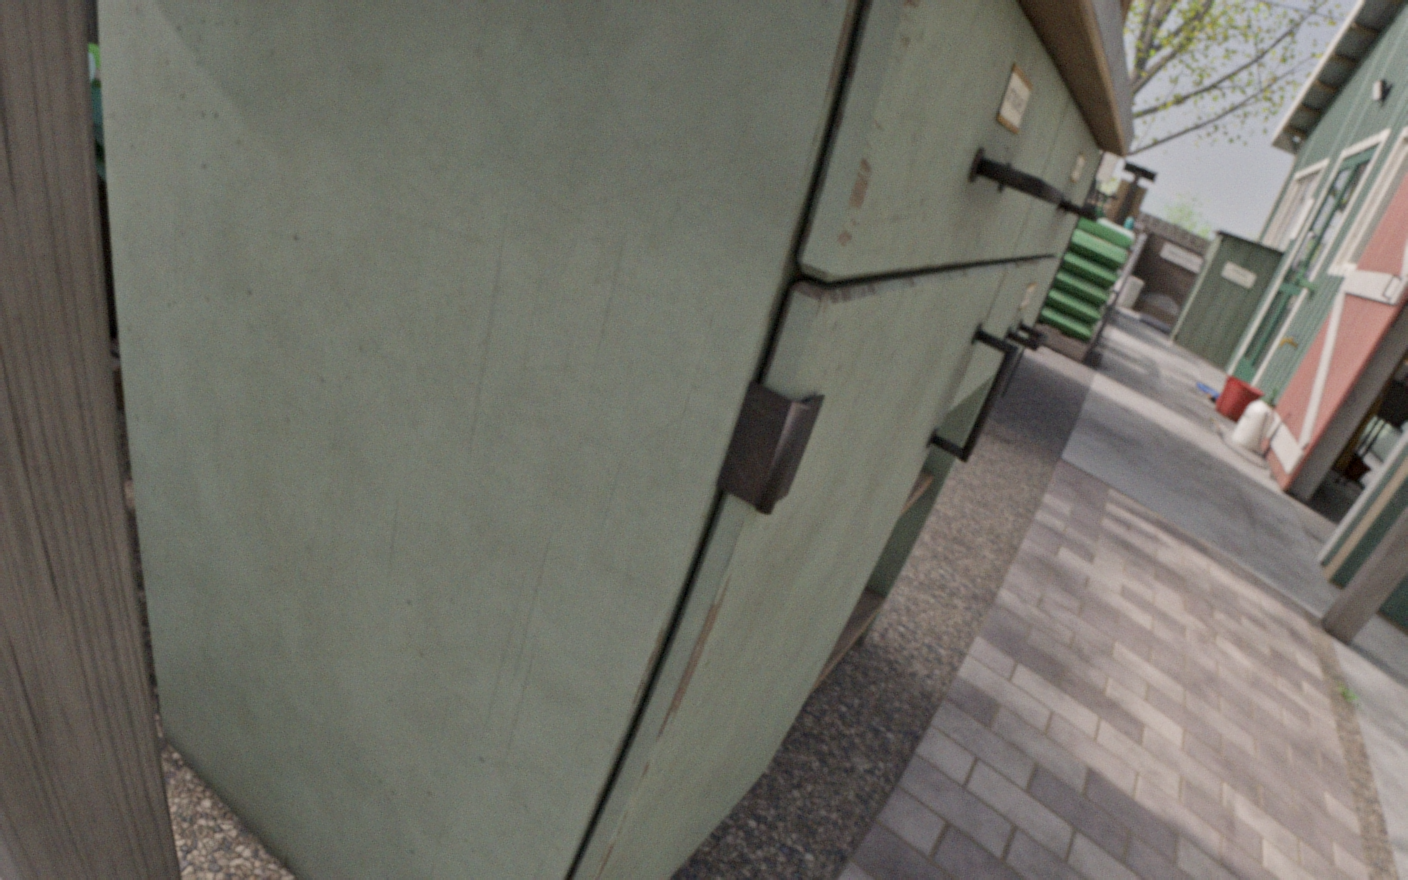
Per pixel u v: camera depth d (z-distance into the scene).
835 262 0.251
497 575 0.465
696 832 0.761
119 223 0.600
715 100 0.249
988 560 1.594
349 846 0.768
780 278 0.268
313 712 0.707
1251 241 4.505
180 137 0.493
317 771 0.750
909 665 1.271
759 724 0.675
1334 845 0.992
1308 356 2.855
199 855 0.925
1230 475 2.610
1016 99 0.306
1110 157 3.395
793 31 0.214
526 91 0.304
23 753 0.522
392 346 0.444
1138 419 2.924
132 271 0.618
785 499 0.351
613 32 0.262
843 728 1.142
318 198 0.429
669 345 0.318
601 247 0.319
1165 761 1.132
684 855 0.796
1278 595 1.742
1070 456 2.268
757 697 0.587
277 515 0.615
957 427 1.009
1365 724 1.296
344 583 0.587
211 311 0.560
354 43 0.354
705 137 0.260
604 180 0.301
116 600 0.507
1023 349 0.923
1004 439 2.253
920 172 0.259
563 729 0.478
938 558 1.567
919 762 1.093
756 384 0.298
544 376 0.376
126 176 0.562
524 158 0.323
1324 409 2.394
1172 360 4.776
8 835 0.555
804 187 0.243
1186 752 1.156
